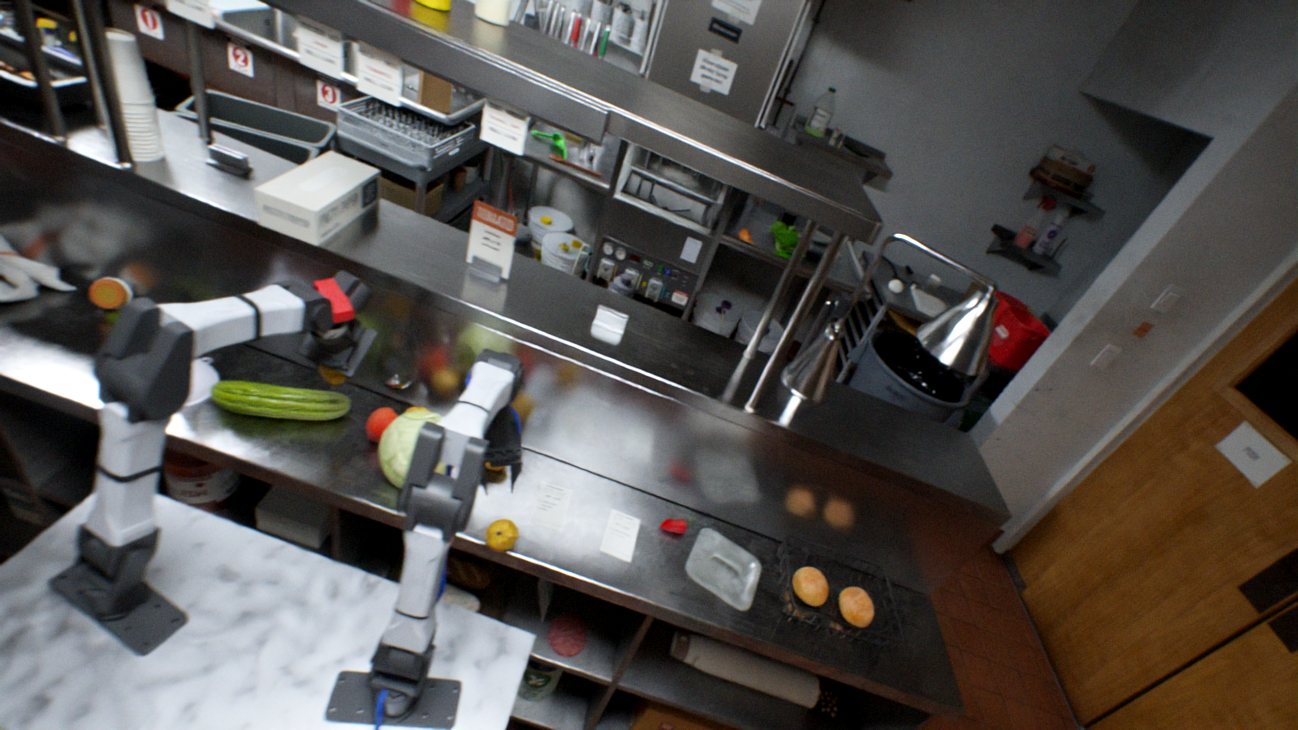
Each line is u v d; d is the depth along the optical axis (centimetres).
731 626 123.4
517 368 92.5
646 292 318.6
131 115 112.9
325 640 92.4
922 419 152.9
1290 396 381.0
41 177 117.4
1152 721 227.5
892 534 141.0
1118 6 289.0
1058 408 279.6
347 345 108.1
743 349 147.3
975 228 356.8
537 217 362.9
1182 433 251.0
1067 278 366.2
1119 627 251.6
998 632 282.8
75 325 122.3
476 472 73.4
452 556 156.4
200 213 117.1
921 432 147.4
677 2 243.3
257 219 117.1
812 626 130.9
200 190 117.6
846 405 144.3
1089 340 258.6
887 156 340.9
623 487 142.5
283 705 84.1
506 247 127.5
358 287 101.8
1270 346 227.3
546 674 159.0
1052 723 252.0
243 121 237.3
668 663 155.3
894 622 133.5
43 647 79.6
